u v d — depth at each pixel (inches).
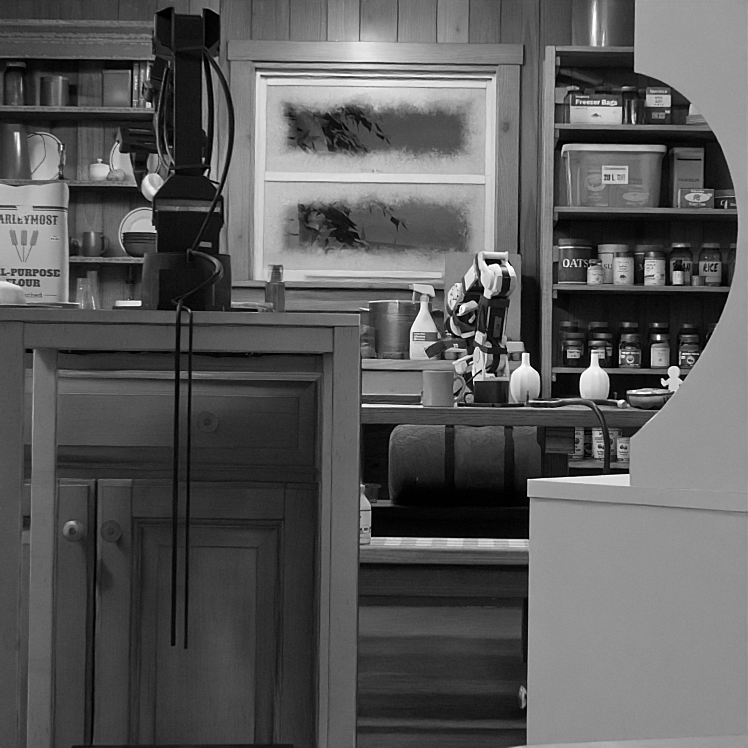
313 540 125.15
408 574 191.33
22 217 145.58
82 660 125.00
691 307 318.72
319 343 105.80
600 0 305.22
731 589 70.78
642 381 318.54
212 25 118.68
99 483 125.39
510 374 297.72
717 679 71.10
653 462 73.15
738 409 70.74
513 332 308.98
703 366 71.77
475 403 210.89
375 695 219.14
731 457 70.89
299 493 125.18
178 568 125.14
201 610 125.11
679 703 72.17
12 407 103.95
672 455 72.59
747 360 70.53
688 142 318.76
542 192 317.22
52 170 317.38
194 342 105.09
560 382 318.52
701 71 72.08
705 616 71.49
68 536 124.00
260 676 125.21
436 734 196.66
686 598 72.06
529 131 319.10
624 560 73.94
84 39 307.44
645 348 318.62
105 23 306.15
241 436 125.23
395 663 242.70
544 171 302.55
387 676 232.50
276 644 125.46
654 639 72.96
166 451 125.30
